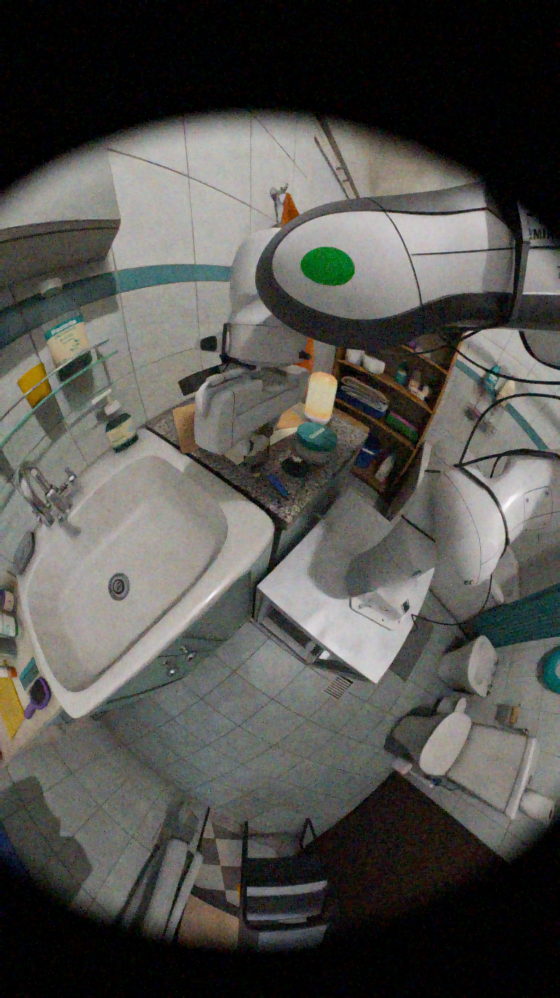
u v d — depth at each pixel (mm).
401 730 491
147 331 253
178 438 418
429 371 589
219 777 472
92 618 359
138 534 467
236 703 802
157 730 647
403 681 765
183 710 755
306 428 362
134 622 368
